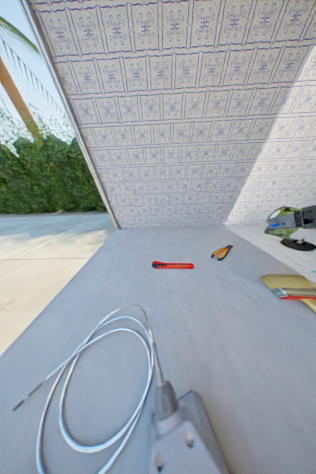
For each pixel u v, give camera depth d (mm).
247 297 271
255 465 111
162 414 78
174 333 211
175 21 267
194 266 379
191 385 156
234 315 236
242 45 289
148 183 535
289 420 131
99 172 500
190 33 278
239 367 169
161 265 373
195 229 684
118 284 321
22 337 214
